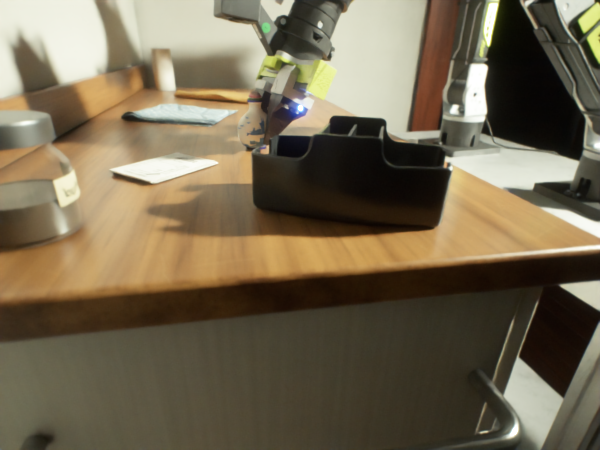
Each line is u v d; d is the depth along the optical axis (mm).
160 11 1104
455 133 906
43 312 197
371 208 268
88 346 225
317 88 387
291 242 252
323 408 290
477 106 887
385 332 267
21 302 193
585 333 1458
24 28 471
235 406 271
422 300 261
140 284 205
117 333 225
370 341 268
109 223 272
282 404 279
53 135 239
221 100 880
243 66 1205
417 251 244
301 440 301
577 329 1478
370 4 1199
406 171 254
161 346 235
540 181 729
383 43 1256
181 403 259
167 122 623
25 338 202
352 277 225
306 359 264
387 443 325
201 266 222
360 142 251
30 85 474
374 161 254
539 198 645
